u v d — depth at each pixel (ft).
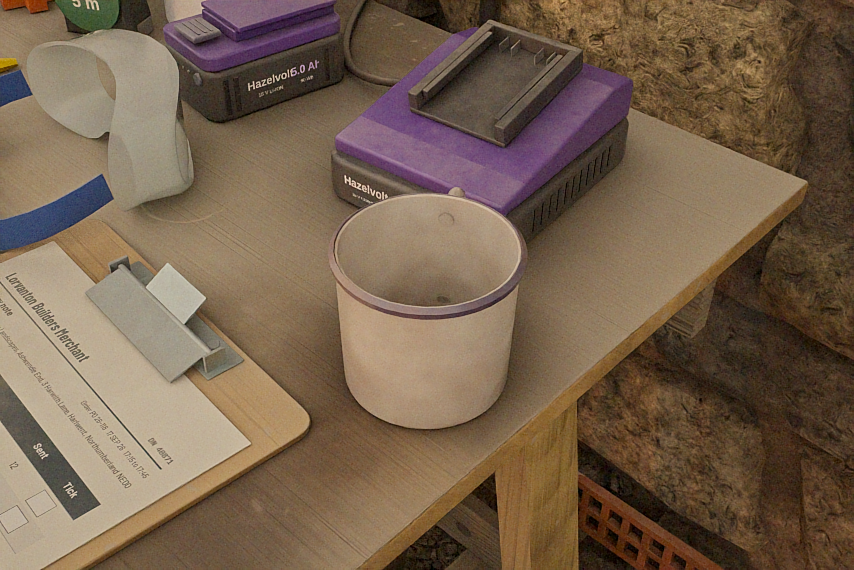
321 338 1.729
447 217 1.619
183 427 1.541
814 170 2.553
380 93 2.423
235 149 2.214
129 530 1.394
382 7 2.819
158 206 2.038
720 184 2.123
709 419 3.158
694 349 3.013
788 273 2.620
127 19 2.578
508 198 1.818
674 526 3.563
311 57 2.356
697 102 2.568
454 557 4.455
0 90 2.187
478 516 3.397
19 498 1.431
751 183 2.127
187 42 2.250
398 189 1.912
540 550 2.855
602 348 1.716
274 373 1.660
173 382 1.618
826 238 2.566
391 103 2.048
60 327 1.720
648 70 2.628
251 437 1.532
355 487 1.474
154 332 1.687
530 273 1.877
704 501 3.344
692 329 2.430
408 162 1.914
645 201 2.069
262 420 1.560
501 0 2.818
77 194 1.840
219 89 2.239
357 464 1.509
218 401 1.591
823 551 3.065
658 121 2.330
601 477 3.728
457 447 1.537
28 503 1.424
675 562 3.436
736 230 1.992
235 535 1.405
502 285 1.423
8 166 2.150
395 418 1.547
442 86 2.015
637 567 3.565
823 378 2.733
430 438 1.551
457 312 1.383
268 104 2.347
